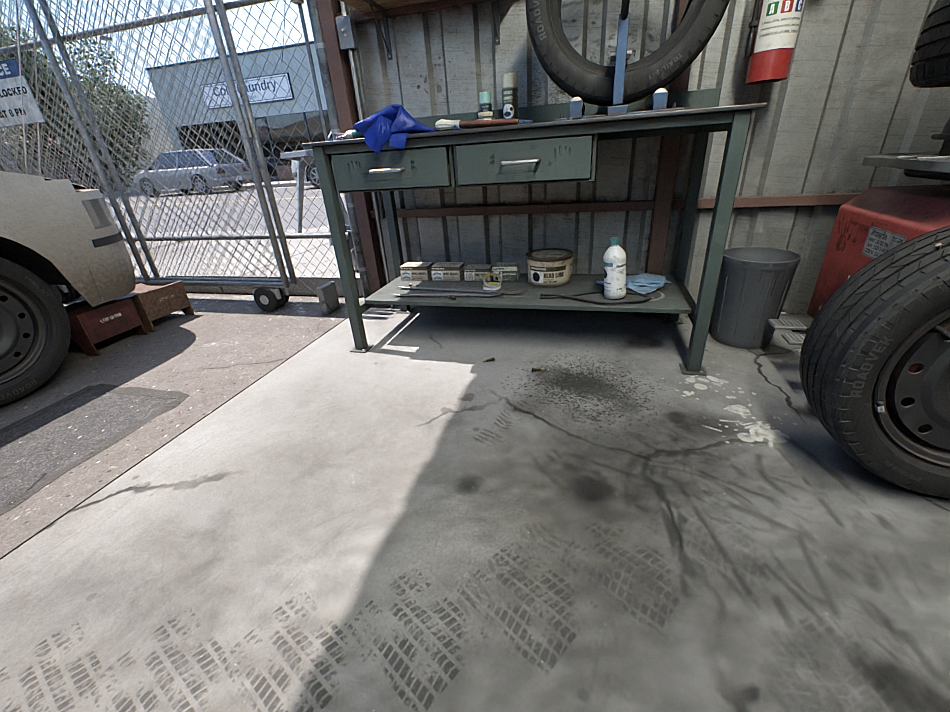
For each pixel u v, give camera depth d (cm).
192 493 112.8
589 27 168.4
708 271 136.2
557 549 89.7
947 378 85.2
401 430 132.4
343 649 74.2
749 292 156.7
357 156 151.3
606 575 83.6
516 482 108.5
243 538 97.9
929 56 100.0
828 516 92.8
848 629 71.8
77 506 111.2
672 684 66.3
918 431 95.7
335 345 197.0
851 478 102.3
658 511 97.1
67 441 139.2
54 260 173.8
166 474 120.6
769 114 165.6
